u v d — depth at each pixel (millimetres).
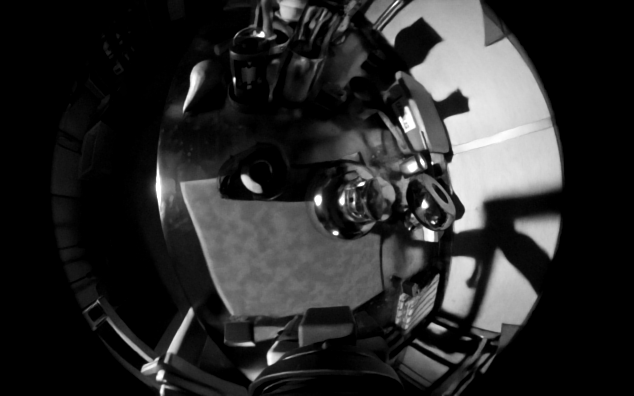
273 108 223
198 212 173
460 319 176
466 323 143
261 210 202
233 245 184
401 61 310
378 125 292
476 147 201
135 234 675
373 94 258
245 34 165
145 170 775
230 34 208
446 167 291
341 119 261
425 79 281
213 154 189
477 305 139
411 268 289
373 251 252
